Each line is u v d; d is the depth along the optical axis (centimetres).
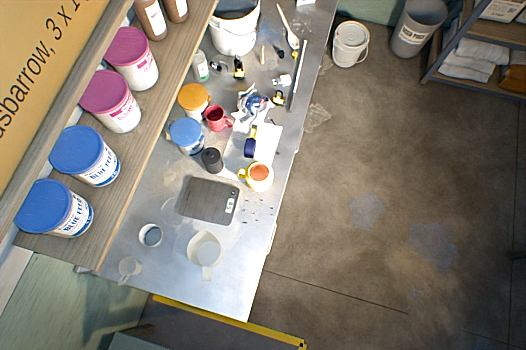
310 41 161.3
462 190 229.2
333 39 247.9
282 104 146.9
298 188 229.0
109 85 85.3
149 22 98.7
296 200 226.1
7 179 52.0
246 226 131.3
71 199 75.8
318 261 212.9
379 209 224.4
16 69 48.5
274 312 202.7
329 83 257.2
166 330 198.8
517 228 220.7
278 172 138.9
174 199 134.8
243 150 141.9
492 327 200.6
